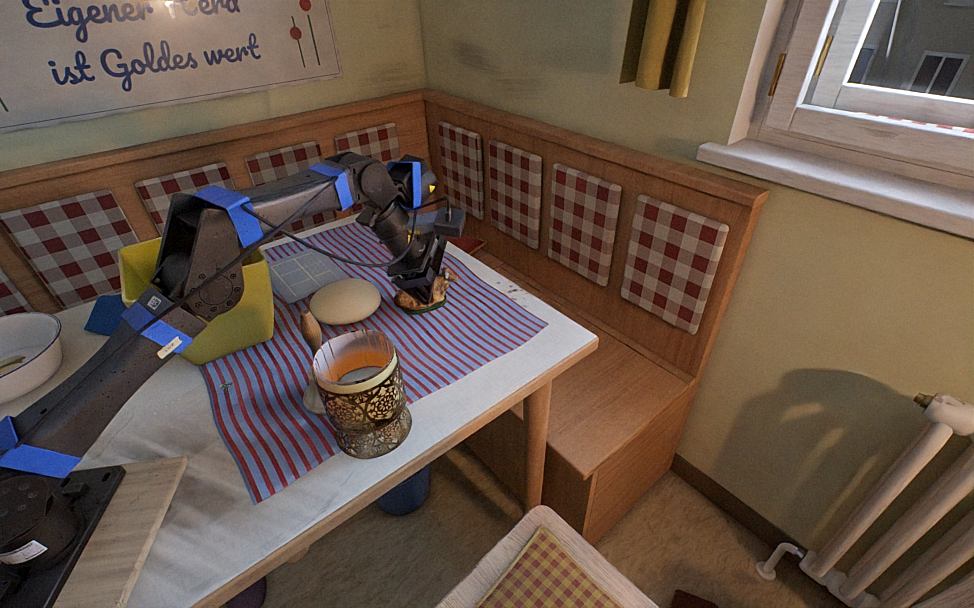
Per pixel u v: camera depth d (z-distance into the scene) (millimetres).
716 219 960
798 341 974
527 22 1181
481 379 735
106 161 1124
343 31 1383
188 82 1199
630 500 1309
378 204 678
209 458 629
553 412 1096
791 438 1080
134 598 492
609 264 1230
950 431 734
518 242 1521
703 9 772
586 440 1032
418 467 634
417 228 735
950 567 799
